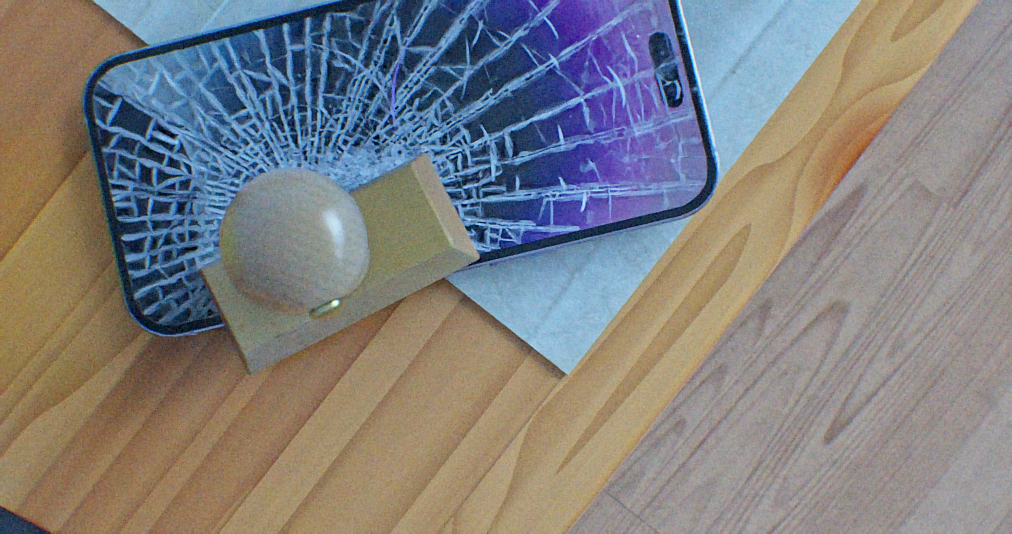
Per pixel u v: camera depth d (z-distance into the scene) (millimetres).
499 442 452
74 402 453
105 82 450
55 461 452
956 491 1406
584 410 453
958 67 1428
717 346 1413
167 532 451
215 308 445
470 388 453
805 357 1413
